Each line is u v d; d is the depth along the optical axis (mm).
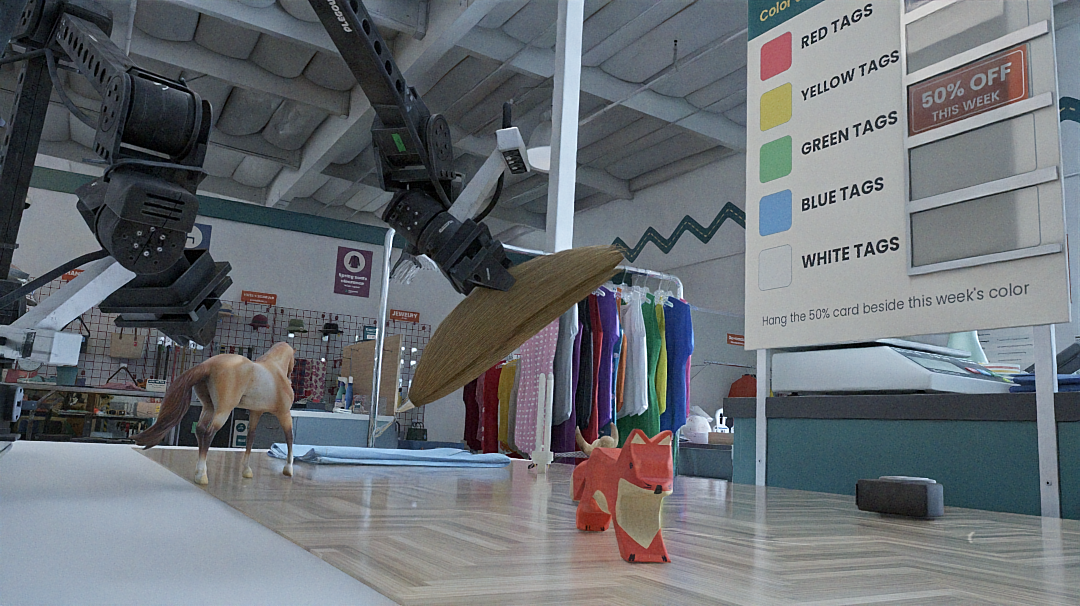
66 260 7916
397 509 625
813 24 1512
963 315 1178
